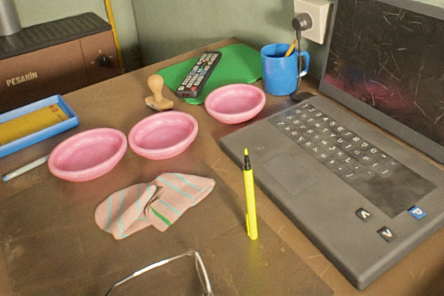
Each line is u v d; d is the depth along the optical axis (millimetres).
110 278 580
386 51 776
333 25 880
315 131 802
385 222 608
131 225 653
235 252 601
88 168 767
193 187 705
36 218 684
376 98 797
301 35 967
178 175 726
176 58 1175
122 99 993
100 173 751
